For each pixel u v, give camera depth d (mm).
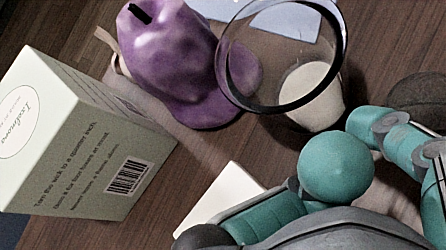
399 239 63
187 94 291
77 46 2041
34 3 2405
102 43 1942
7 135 277
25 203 265
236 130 328
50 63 296
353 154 93
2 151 274
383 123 153
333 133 99
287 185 127
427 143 127
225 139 331
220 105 313
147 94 394
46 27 2251
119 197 336
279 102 305
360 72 289
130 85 410
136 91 403
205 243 88
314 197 109
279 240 71
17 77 294
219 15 373
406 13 285
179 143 354
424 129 136
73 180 286
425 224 102
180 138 356
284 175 295
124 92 412
